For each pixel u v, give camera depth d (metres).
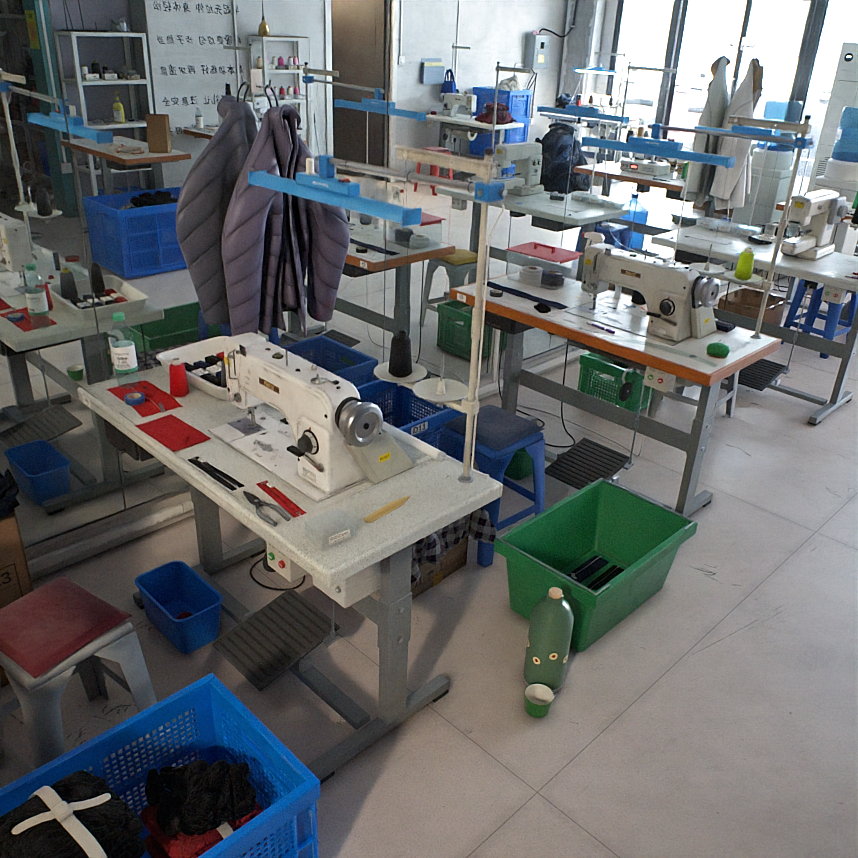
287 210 2.930
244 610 2.561
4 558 2.185
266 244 2.787
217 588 2.654
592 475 3.361
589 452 3.492
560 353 4.623
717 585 2.886
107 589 2.734
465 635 2.601
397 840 1.940
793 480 3.590
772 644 2.617
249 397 2.097
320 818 1.985
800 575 2.958
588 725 2.284
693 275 2.848
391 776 2.104
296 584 2.800
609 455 3.456
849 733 2.291
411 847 1.925
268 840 1.632
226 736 1.924
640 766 2.163
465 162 1.685
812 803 2.076
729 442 3.899
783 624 2.708
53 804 1.489
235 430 2.168
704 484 3.528
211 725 1.956
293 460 2.035
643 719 2.312
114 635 1.901
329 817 1.989
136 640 1.958
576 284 3.525
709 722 2.310
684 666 2.511
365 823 1.978
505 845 1.939
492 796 2.062
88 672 2.243
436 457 2.059
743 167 5.061
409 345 2.000
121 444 2.255
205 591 2.557
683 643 2.606
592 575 2.905
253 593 2.747
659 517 2.816
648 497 3.276
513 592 2.672
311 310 3.108
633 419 3.346
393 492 1.921
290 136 2.640
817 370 4.787
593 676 2.458
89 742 1.722
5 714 2.062
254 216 2.644
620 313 3.183
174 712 1.852
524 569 2.580
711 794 2.091
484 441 2.804
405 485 1.952
